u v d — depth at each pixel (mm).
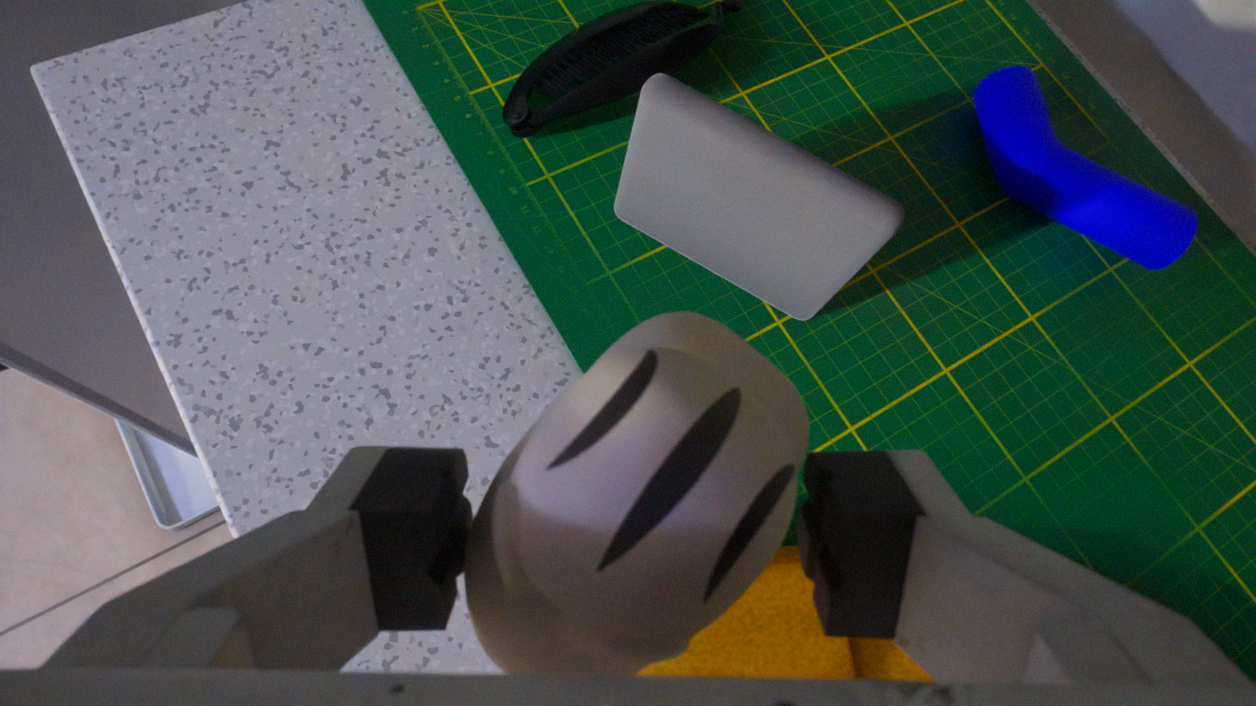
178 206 271
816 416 274
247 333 258
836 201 217
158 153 278
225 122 286
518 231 284
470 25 315
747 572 70
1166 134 497
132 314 639
